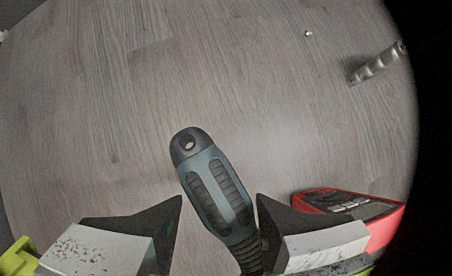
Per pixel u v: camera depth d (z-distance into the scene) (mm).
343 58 287
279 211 87
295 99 292
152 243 69
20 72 384
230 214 103
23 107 366
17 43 406
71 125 339
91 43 357
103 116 331
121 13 357
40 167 339
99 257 57
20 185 344
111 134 325
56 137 341
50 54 373
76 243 63
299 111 289
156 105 321
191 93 316
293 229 67
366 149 261
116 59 343
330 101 283
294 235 61
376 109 265
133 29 347
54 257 53
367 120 267
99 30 359
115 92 334
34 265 56
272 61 305
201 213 112
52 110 350
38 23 400
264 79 303
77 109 341
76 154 330
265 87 301
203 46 323
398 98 256
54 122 346
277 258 64
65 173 329
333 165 269
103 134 327
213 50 320
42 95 360
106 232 71
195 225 289
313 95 289
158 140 313
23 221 333
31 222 329
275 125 292
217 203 106
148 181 307
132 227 79
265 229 91
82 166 326
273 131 292
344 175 264
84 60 353
